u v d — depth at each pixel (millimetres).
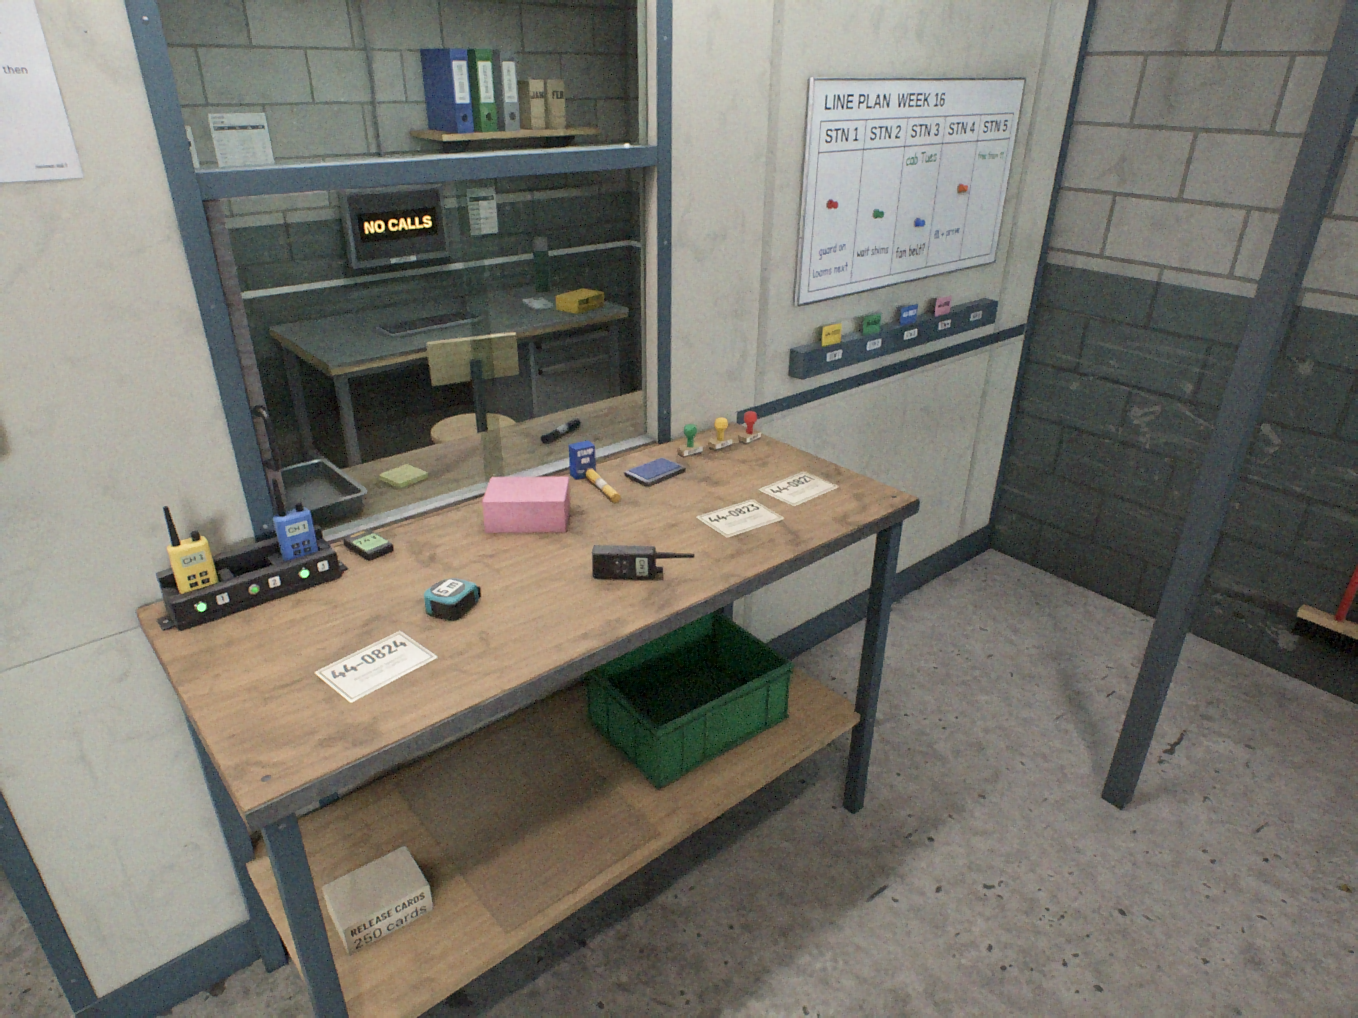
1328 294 2479
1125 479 3082
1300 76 2384
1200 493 1938
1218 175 2599
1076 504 3251
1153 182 2737
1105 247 2904
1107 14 2698
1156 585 3108
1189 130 2622
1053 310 3102
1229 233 2621
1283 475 2699
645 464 2008
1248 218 2572
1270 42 2413
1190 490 2924
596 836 1815
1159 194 2734
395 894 1604
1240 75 2486
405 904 1607
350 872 1647
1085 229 2936
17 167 1191
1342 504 2602
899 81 2247
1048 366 3177
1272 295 1725
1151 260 2808
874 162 2293
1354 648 2620
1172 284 2781
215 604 1452
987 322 2875
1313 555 2701
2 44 1138
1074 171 2909
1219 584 2941
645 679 2206
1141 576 3141
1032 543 3441
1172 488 2967
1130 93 2714
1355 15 1511
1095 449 3133
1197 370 2799
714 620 2278
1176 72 2604
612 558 1567
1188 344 2797
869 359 2525
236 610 1479
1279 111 2442
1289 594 2785
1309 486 2654
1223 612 2958
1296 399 2614
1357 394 2495
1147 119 2699
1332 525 2638
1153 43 2627
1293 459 2666
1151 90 2667
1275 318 1733
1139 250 2827
